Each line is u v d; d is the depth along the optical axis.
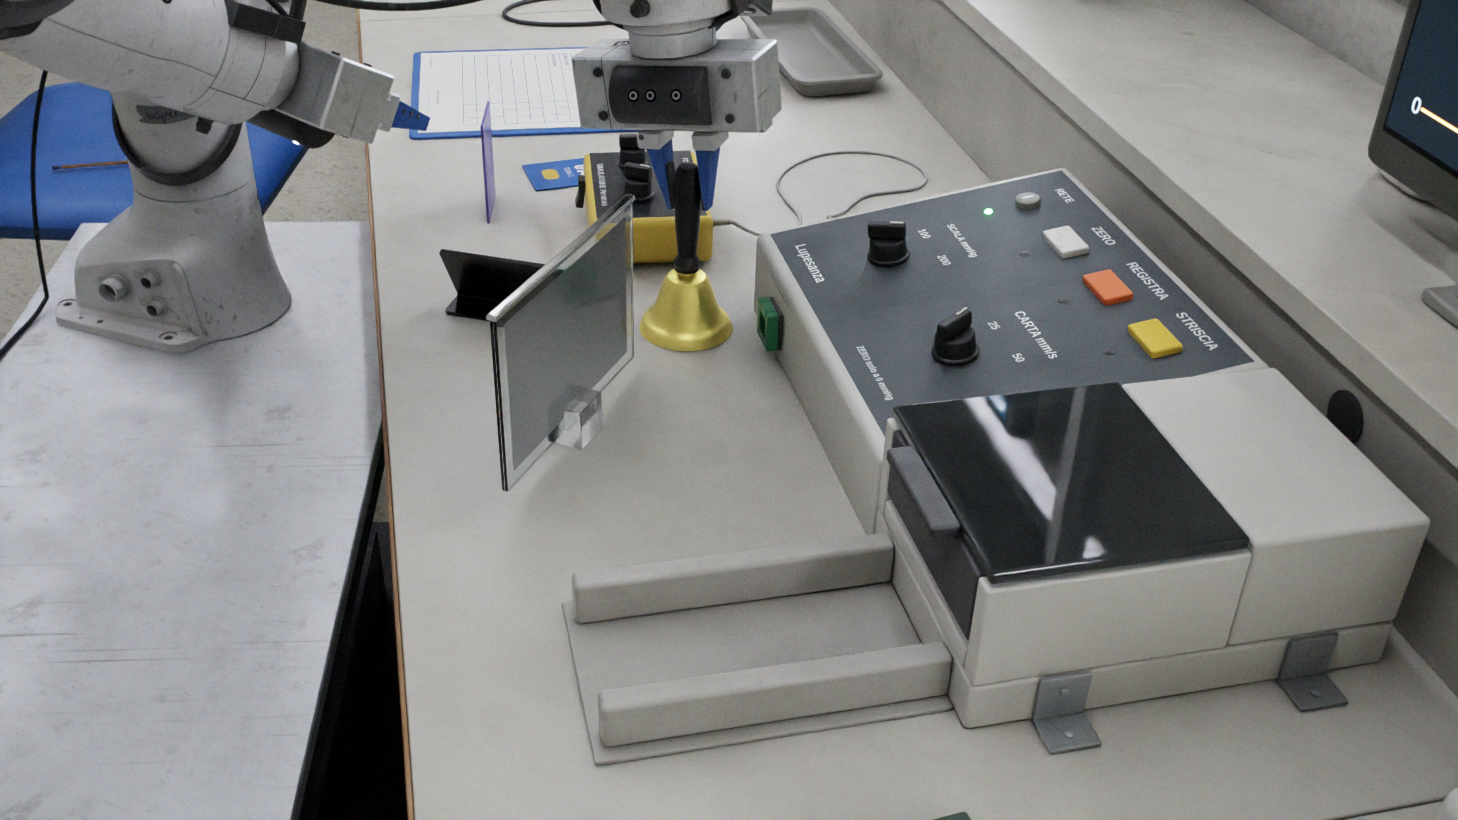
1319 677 0.765
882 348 0.908
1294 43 1.201
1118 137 1.029
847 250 1.014
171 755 0.957
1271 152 1.006
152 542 1.141
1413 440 0.773
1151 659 0.734
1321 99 1.095
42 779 0.937
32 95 2.146
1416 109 0.851
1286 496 0.739
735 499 0.885
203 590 1.095
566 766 0.702
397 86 1.436
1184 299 0.914
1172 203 0.966
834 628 0.786
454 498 0.878
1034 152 1.195
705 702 0.706
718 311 1.046
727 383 0.995
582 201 1.191
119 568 1.114
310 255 1.550
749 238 1.180
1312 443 0.780
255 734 0.975
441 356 1.014
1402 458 0.783
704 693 0.705
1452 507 0.748
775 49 0.950
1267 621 0.738
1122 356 0.871
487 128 1.171
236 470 1.224
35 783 0.934
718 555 0.793
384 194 1.229
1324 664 0.763
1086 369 0.865
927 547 0.754
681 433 0.943
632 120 0.948
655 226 1.112
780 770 0.704
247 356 1.376
